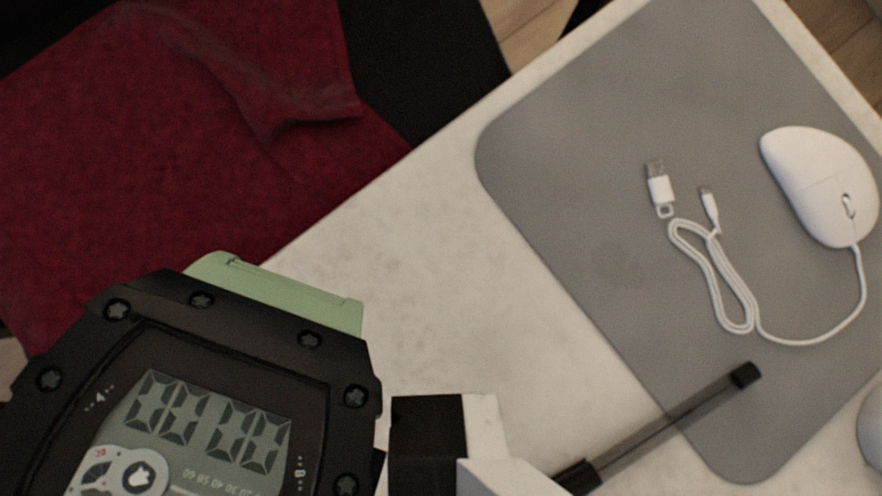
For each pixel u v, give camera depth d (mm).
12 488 77
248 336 89
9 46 602
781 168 405
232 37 633
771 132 412
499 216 390
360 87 643
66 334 84
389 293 376
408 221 383
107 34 615
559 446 377
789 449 392
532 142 396
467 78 651
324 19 636
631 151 404
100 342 85
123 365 86
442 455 82
